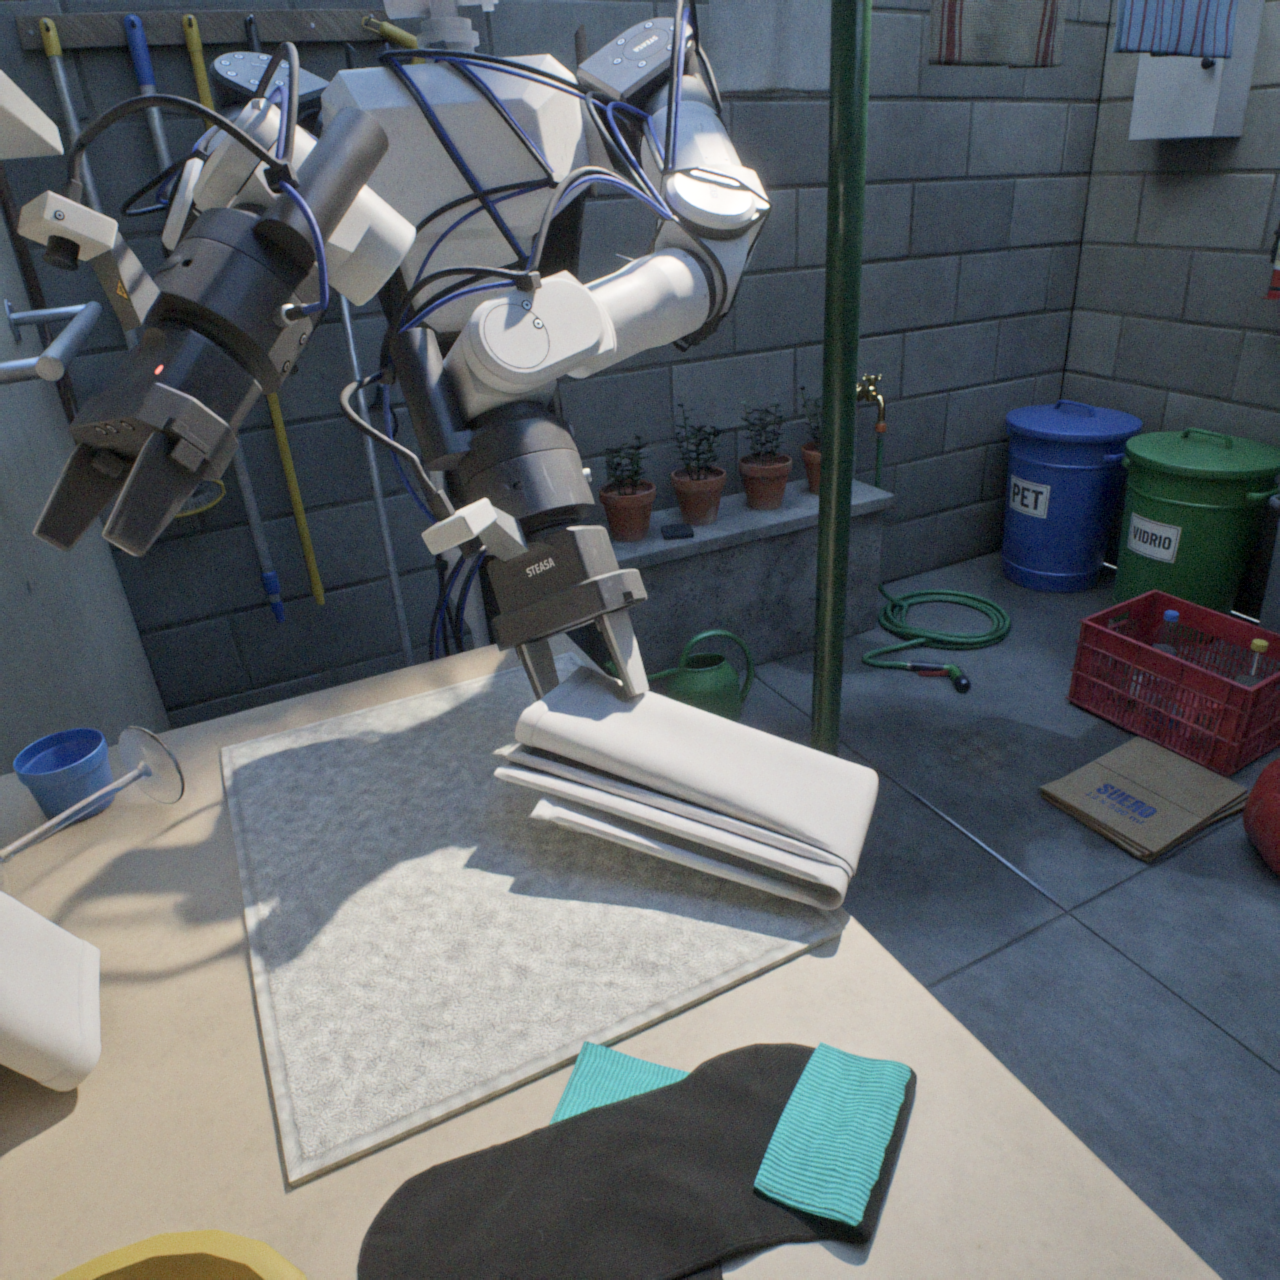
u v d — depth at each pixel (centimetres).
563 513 63.3
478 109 84.8
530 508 61.3
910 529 304.9
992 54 199.1
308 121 90.8
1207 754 207.7
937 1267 35.1
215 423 46.9
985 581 306.2
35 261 168.3
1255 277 244.5
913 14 232.1
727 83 173.3
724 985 48.3
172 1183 39.8
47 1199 39.2
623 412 239.0
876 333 267.2
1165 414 280.1
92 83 161.6
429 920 53.8
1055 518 282.3
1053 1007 149.5
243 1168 40.4
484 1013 47.4
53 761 67.0
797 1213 37.2
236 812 64.5
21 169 161.7
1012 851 184.8
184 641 209.7
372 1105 42.7
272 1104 43.4
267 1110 43.1
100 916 55.9
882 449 265.9
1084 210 285.5
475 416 63.4
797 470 273.0
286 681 225.6
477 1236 37.0
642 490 238.3
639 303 70.0
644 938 51.7
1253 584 268.6
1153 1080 135.8
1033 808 196.8
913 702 239.1
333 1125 41.8
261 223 49.2
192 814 65.2
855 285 101.7
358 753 70.7
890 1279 34.8
